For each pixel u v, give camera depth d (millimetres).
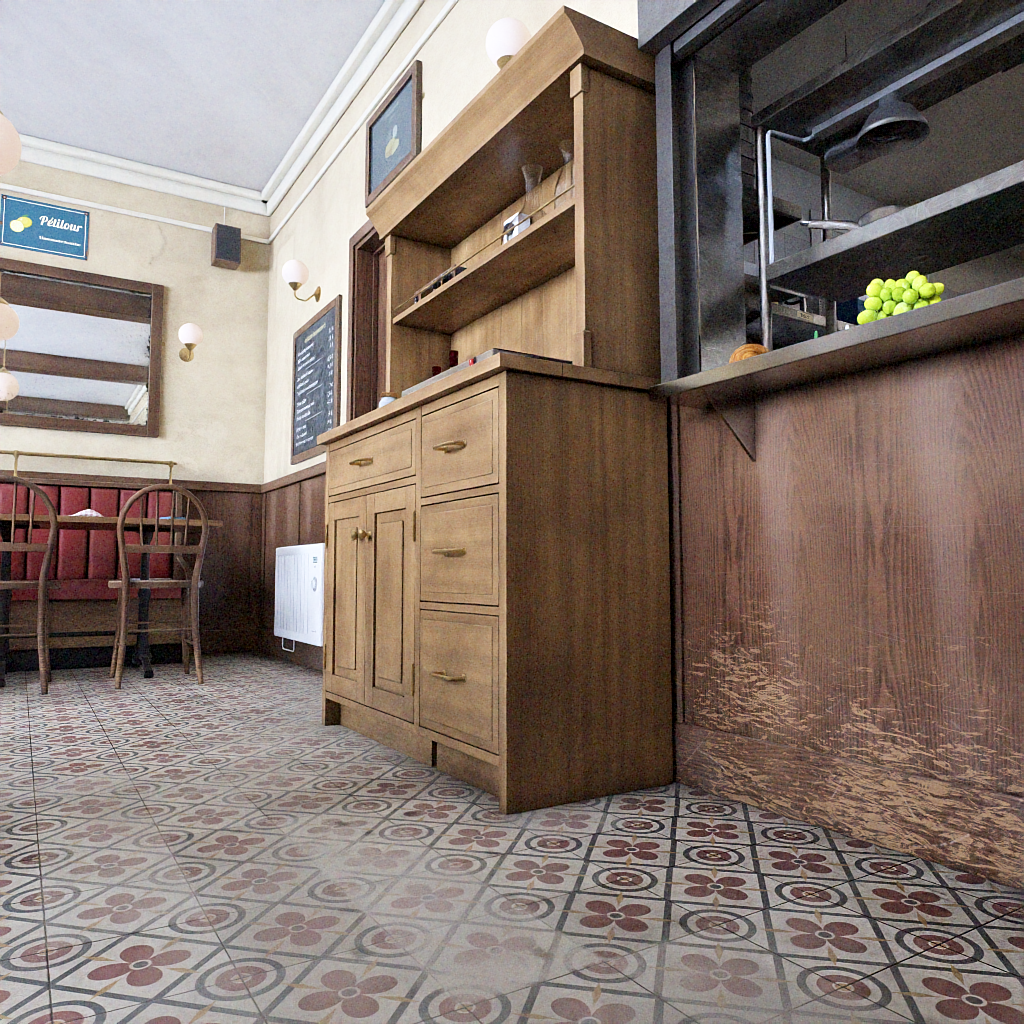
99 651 4177
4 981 947
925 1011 881
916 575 1400
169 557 4731
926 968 978
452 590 1844
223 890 1228
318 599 3864
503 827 1536
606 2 2238
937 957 1006
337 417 3967
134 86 4082
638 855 1381
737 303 1945
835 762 1504
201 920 1120
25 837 1471
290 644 4489
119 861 1350
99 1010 885
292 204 4881
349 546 2444
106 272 4769
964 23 1606
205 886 1243
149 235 4911
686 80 1935
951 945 1038
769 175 1948
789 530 1636
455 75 3036
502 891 1225
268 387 5181
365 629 2298
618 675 1789
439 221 2694
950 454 1356
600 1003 903
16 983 943
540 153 2257
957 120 3223
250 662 4413
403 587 2106
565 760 1698
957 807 1305
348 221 3999
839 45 2766
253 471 5151
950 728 1337
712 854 1385
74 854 1383
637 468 1860
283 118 4382
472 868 1322
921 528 1395
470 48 2939
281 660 4516
